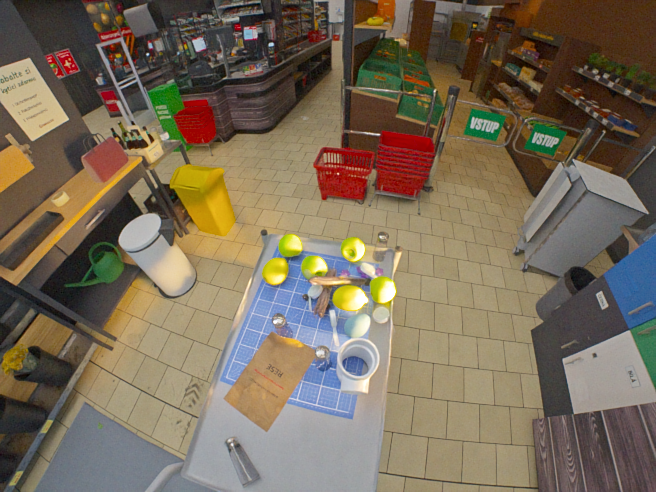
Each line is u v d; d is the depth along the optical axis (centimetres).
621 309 79.5
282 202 237.8
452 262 189.0
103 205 128.2
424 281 178.9
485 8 523.8
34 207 117.6
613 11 170.3
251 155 298.7
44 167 119.1
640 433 53.0
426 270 185.0
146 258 136.6
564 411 99.5
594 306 94.7
